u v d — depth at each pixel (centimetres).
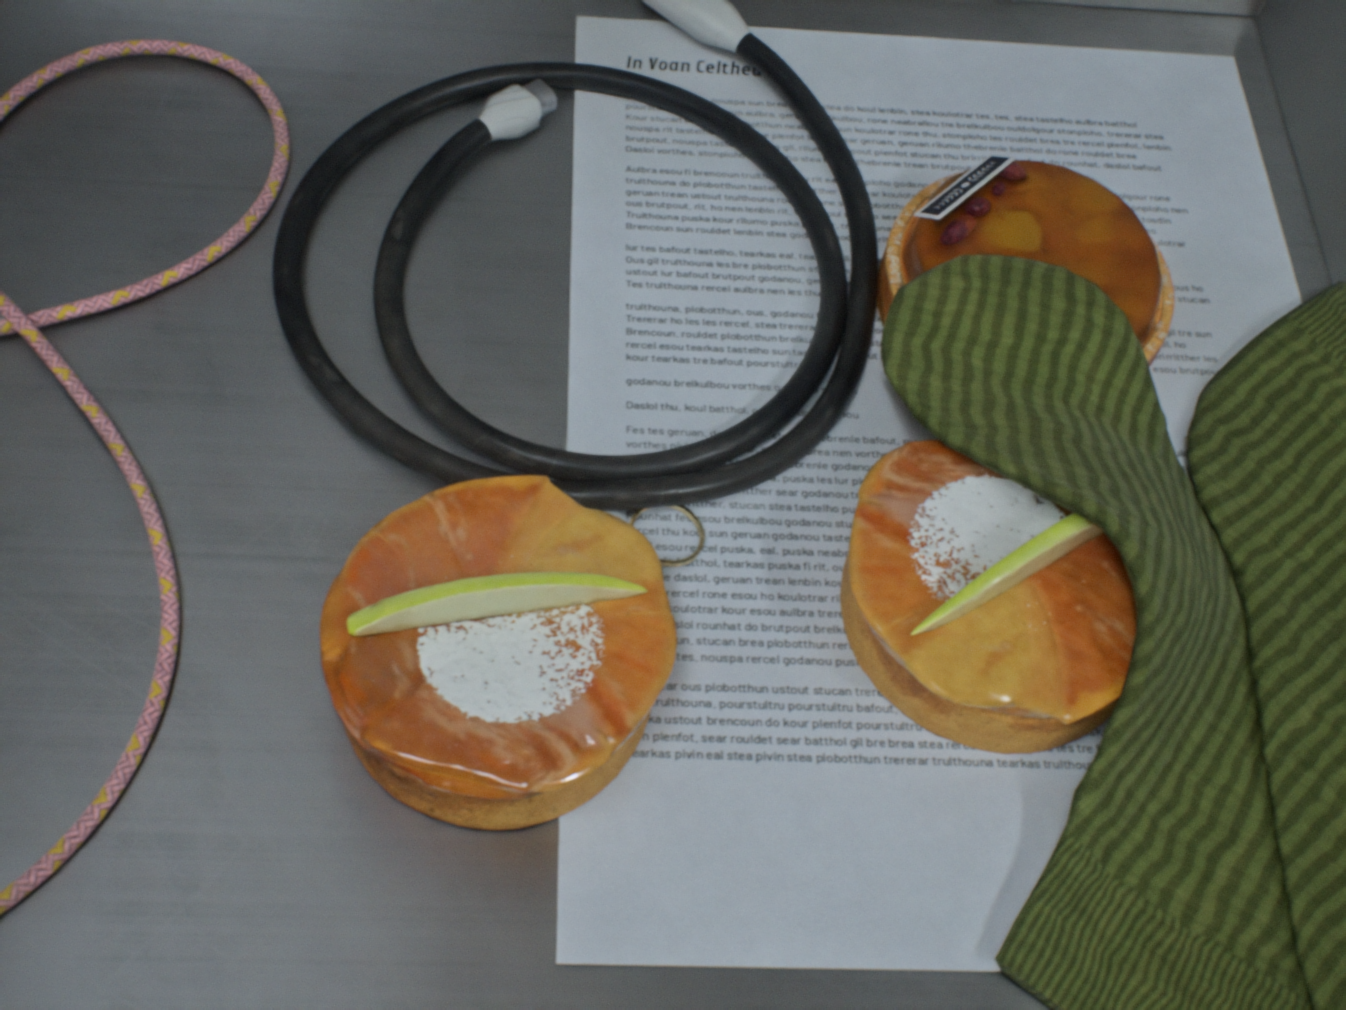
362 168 50.0
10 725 39.6
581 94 52.3
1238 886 39.7
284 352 46.1
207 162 49.5
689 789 40.2
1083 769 41.4
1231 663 42.5
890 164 51.8
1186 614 40.3
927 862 39.7
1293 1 59.1
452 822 39.0
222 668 40.9
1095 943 38.5
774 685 41.9
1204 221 51.7
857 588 40.5
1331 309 49.5
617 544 40.4
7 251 47.1
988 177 47.5
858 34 54.9
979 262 45.9
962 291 45.4
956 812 40.5
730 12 53.1
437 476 43.8
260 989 36.9
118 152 49.4
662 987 37.7
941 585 40.6
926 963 38.4
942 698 40.1
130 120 50.2
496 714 37.8
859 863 39.6
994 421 42.9
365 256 48.2
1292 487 45.9
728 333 47.7
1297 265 51.2
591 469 44.0
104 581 41.9
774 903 38.9
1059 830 40.5
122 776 38.8
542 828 39.4
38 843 38.2
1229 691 42.2
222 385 45.3
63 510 42.9
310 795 39.4
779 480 45.2
